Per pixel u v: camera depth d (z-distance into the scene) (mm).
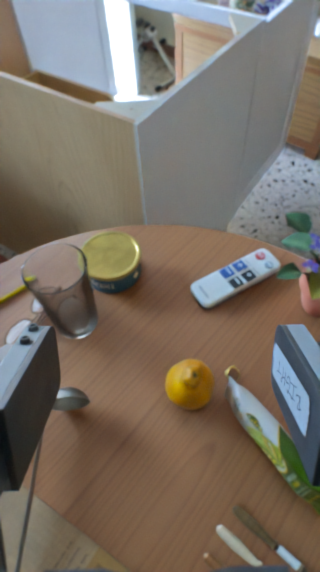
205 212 1356
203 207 1317
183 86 868
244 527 489
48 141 991
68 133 923
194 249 756
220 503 505
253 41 1077
